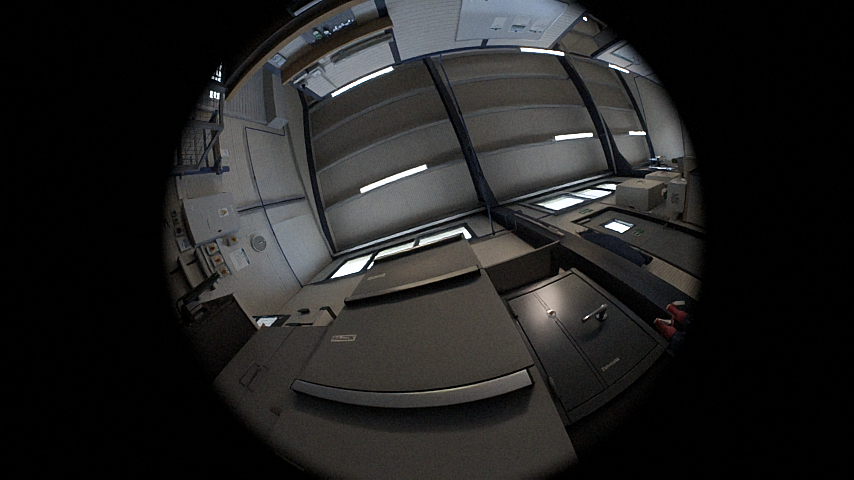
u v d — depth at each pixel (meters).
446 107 3.403
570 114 3.382
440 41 1.081
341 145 3.872
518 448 0.072
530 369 0.160
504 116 3.574
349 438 0.106
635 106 2.628
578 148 3.528
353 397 0.160
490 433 0.100
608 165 3.278
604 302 0.360
